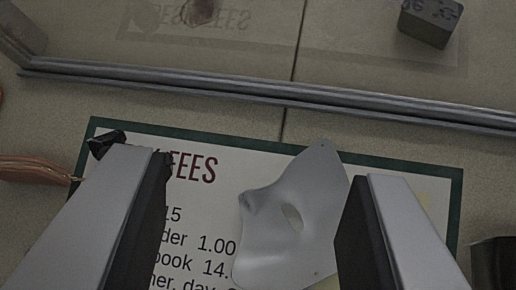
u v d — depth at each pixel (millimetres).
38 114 621
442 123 526
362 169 535
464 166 519
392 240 53
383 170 531
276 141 561
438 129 537
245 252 514
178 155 571
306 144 554
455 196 510
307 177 522
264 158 555
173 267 530
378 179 64
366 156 539
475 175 514
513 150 516
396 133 543
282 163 550
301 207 522
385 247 53
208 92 579
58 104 620
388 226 55
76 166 587
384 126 547
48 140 605
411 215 57
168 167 551
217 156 564
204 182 556
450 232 498
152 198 56
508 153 516
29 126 617
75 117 610
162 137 582
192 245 535
